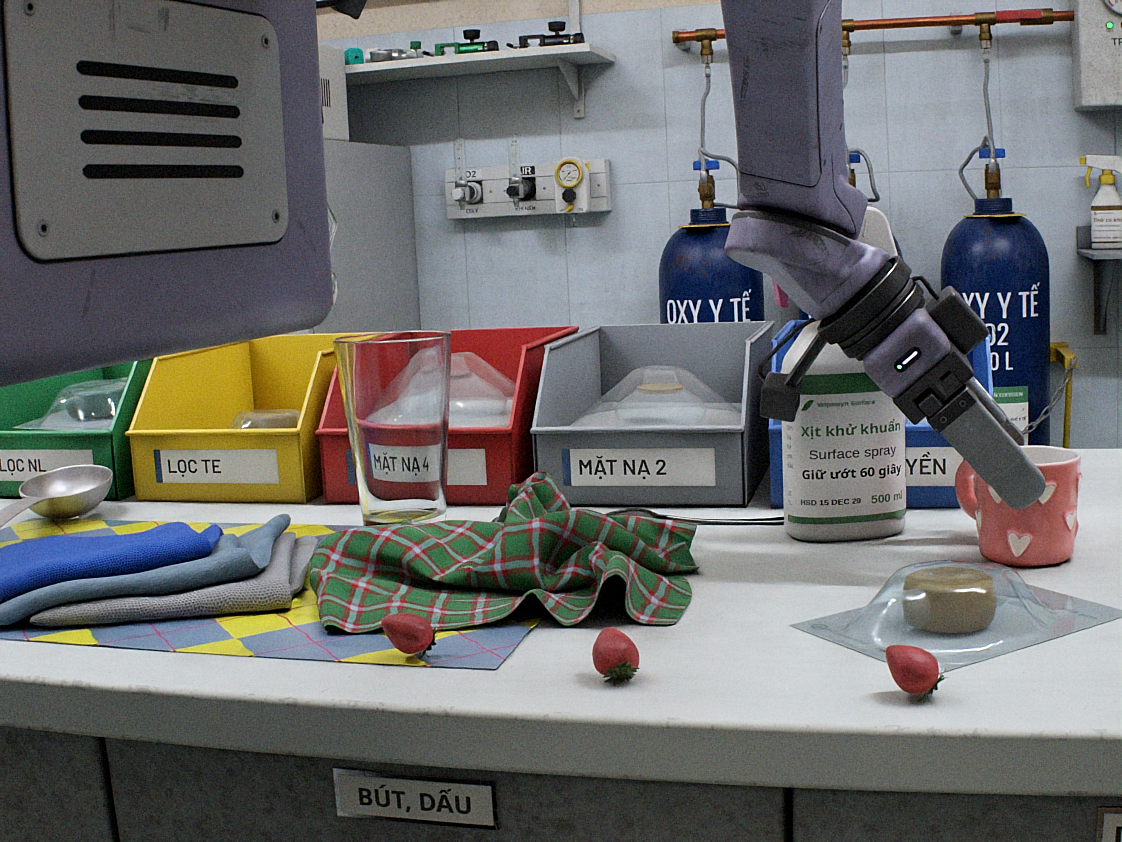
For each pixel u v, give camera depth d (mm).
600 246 3132
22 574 806
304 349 1379
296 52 381
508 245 3191
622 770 621
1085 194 2823
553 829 667
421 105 3194
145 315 322
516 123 3139
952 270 2710
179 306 334
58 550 878
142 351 325
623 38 3040
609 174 3089
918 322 788
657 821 651
